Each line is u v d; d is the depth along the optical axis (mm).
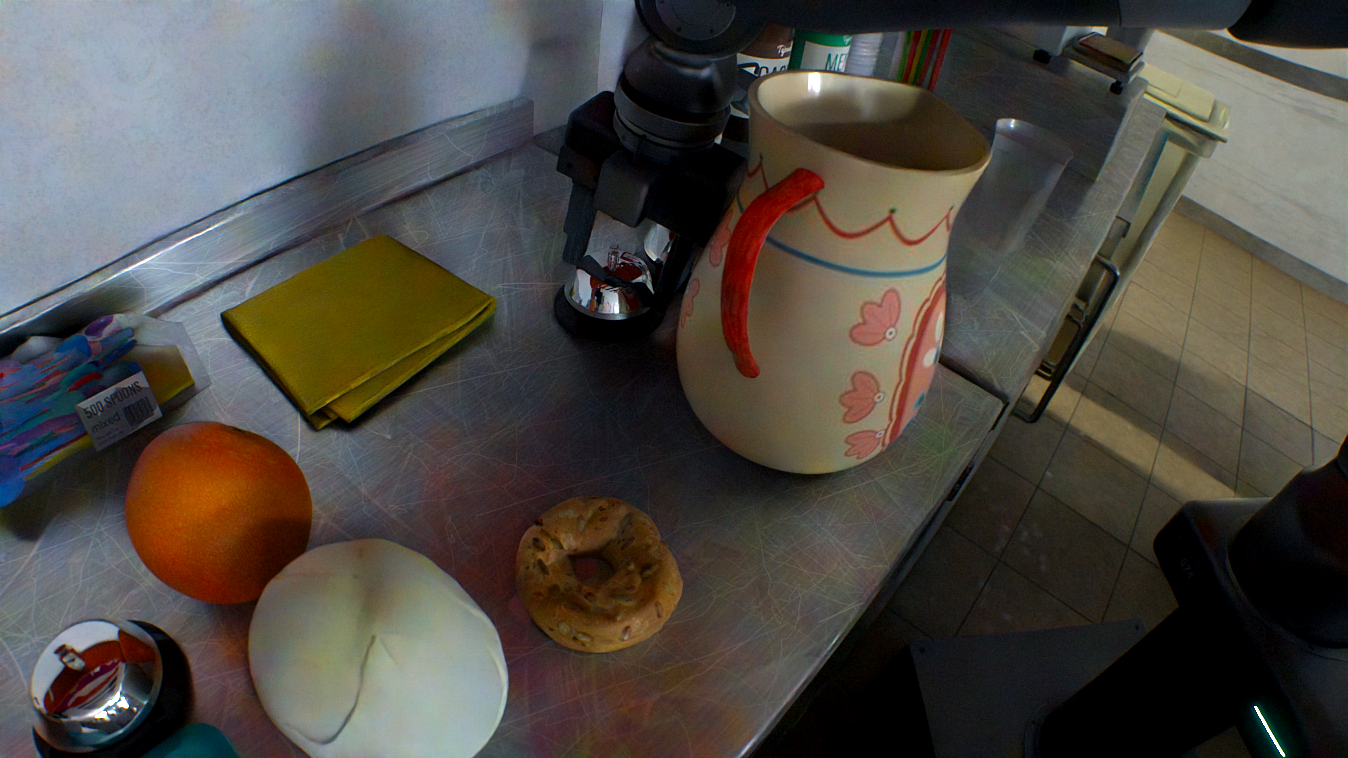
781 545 406
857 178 294
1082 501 1717
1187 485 1796
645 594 344
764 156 324
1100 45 860
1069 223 763
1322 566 487
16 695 275
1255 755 508
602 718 322
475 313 504
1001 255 679
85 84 377
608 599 341
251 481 295
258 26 457
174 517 272
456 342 492
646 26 353
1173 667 685
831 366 350
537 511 406
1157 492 1765
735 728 325
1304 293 2874
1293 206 2858
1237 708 533
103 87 388
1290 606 514
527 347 505
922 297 345
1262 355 2376
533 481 421
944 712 982
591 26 732
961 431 488
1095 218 788
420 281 529
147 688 271
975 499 1692
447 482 413
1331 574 480
